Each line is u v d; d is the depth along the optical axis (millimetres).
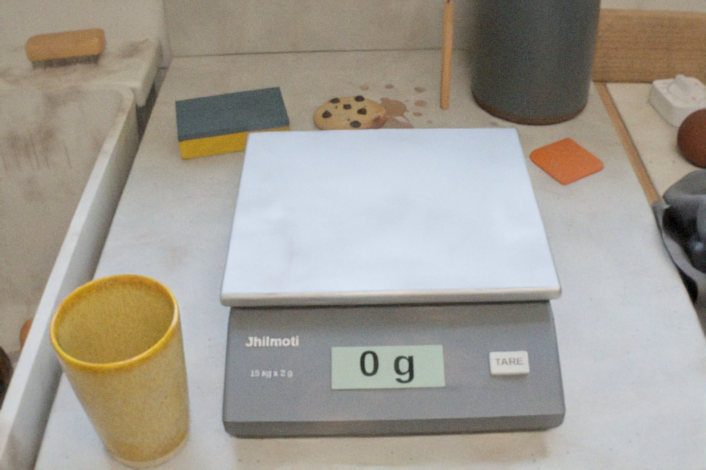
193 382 604
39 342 602
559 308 655
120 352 558
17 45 1003
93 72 927
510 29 802
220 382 604
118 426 506
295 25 975
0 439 530
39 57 921
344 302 587
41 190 973
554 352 570
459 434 563
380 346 574
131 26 993
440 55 987
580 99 857
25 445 566
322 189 676
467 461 546
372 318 586
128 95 881
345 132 741
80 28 992
